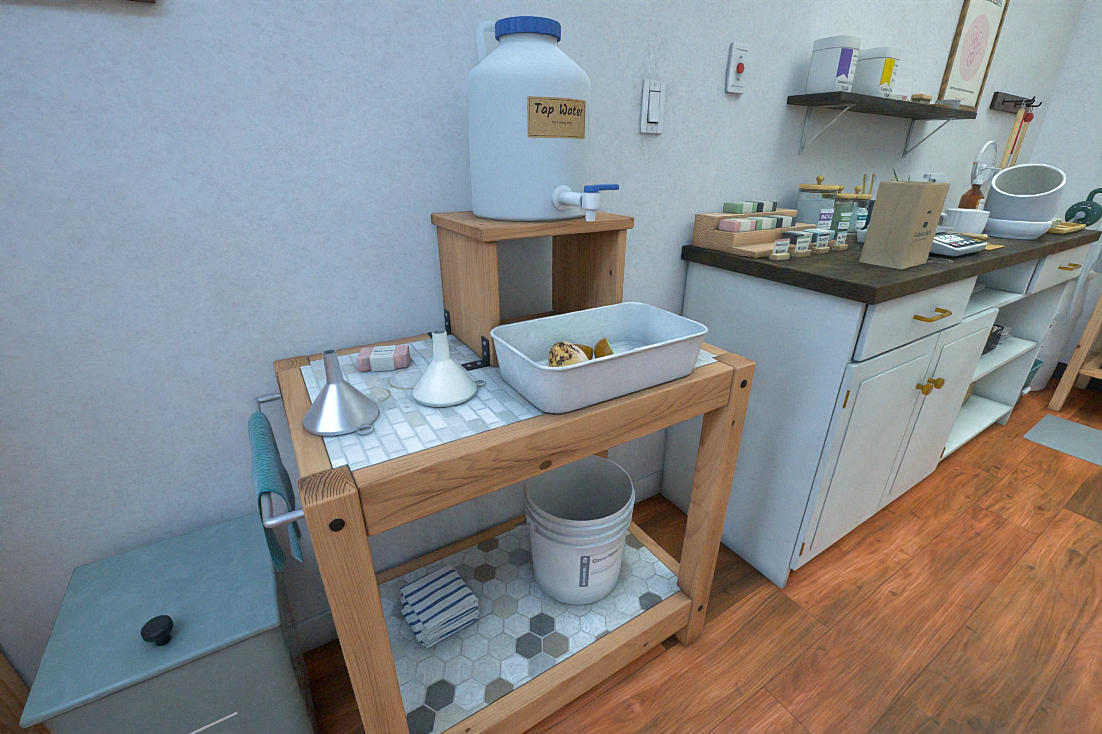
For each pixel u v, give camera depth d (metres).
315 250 0.888
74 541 0.841
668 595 1.144
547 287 1.192
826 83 1.315
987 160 1.980
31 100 0.633
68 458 0.795
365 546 0.588
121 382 0.799
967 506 1.687
